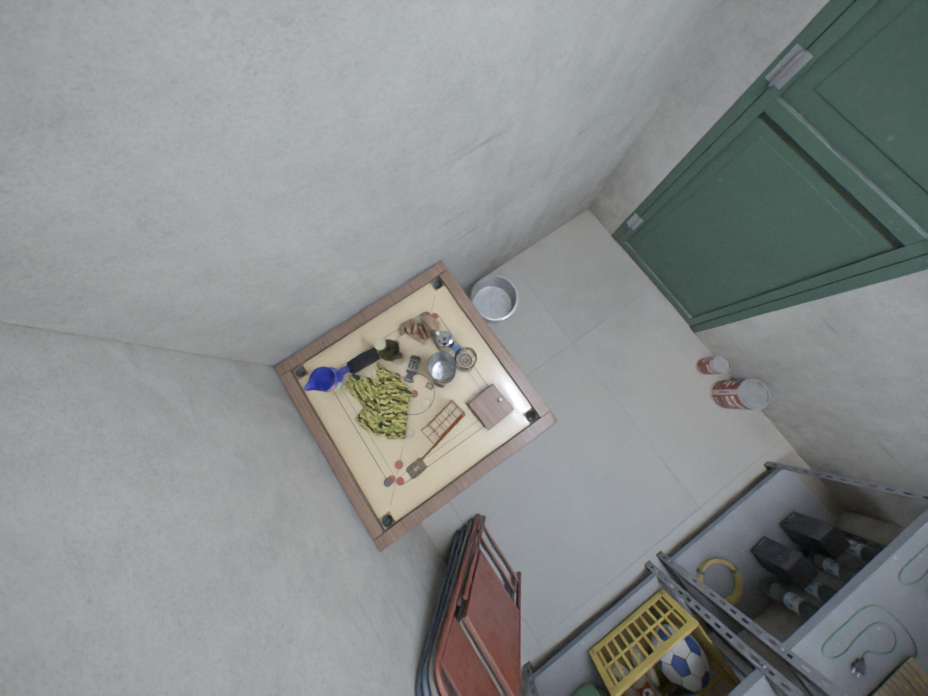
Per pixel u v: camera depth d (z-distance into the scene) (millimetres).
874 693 950
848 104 882
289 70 443
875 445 1339
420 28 498
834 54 855
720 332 1685
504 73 675
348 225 791
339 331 1192
